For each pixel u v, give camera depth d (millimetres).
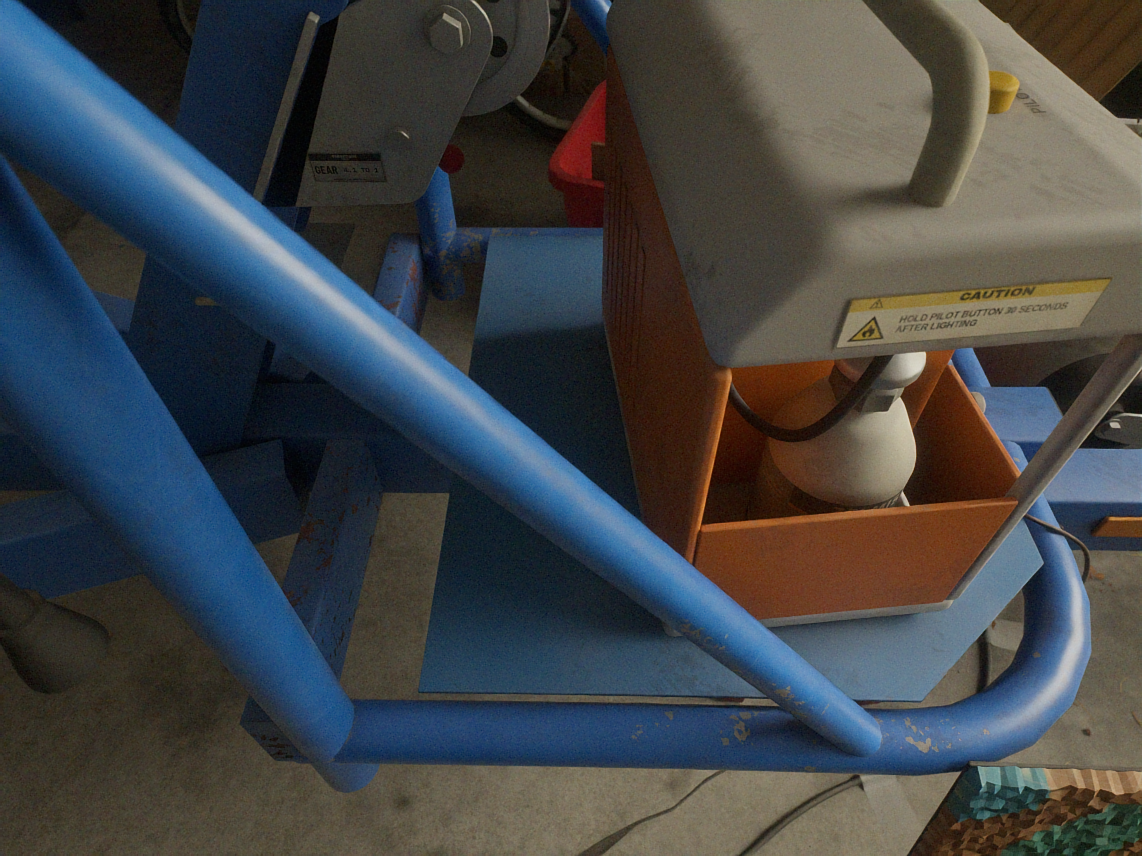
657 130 458
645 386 568
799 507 521
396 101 477
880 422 479
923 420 601
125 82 2368
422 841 960
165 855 957
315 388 794
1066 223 321
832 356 361
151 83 2363
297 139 498
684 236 395
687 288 410
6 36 189
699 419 397
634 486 697
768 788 995
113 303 889
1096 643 1121
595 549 345
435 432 284
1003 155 354
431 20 439
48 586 731
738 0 481
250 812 986
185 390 686
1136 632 1132
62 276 254
